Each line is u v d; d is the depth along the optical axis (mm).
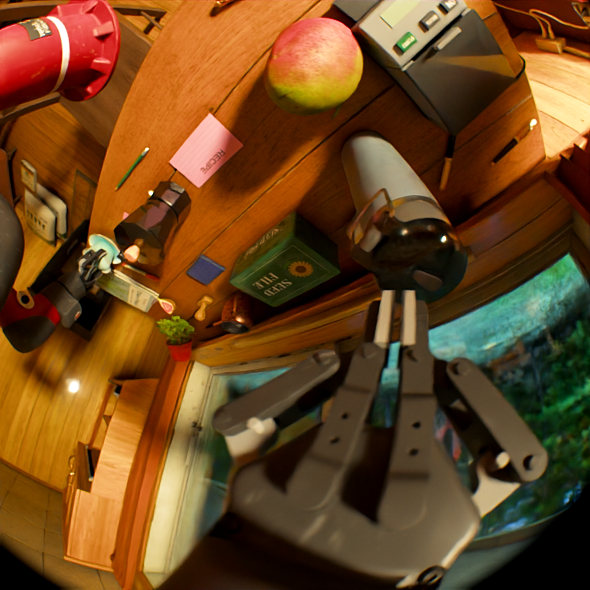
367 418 66
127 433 806
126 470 669
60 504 485
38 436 860
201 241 528
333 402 65
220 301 710
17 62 112
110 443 715
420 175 336
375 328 98
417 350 72
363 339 95
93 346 1692
